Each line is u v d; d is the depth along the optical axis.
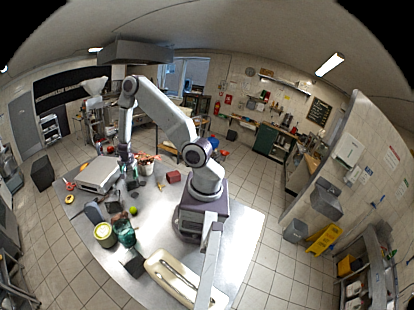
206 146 0.381
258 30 1.055
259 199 2.249
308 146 2.157
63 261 0.929
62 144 2.631
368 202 0.923
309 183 1.383
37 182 1.284
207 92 3.686
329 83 1.735
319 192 1.141
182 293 0.294
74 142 2.758
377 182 0.752
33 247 0.815
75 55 1.493
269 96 2.869
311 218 1.553
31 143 1.876
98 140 2.706
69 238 1.142
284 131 2.953
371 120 0.540
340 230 1.206
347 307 0.673
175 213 0.607
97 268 1.041
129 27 1.088
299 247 1.635
